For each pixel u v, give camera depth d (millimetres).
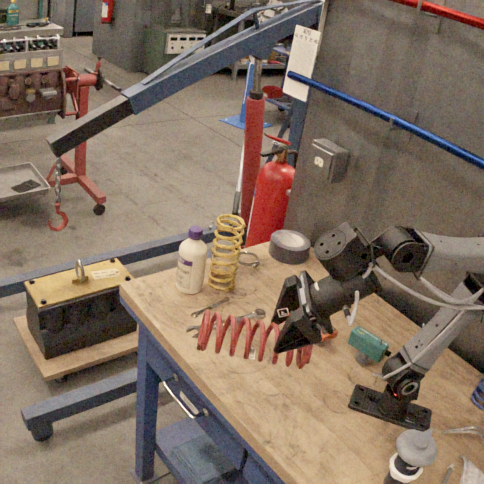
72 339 2099
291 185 1800
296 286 919
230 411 1063
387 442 1035
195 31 6204
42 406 1784
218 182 4019
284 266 1558
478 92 1154
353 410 1106
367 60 1380
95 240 3095
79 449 1856
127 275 2211
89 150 4210
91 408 1902
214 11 6743
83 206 3417
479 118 1170
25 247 2919
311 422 1063
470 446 1041
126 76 6324
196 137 4776
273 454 979
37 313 1979
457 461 1003
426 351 981
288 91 1547
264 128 5272
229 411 1066
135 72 6543
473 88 1159
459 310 965
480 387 1134
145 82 1845
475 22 1019
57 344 2060
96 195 3256
